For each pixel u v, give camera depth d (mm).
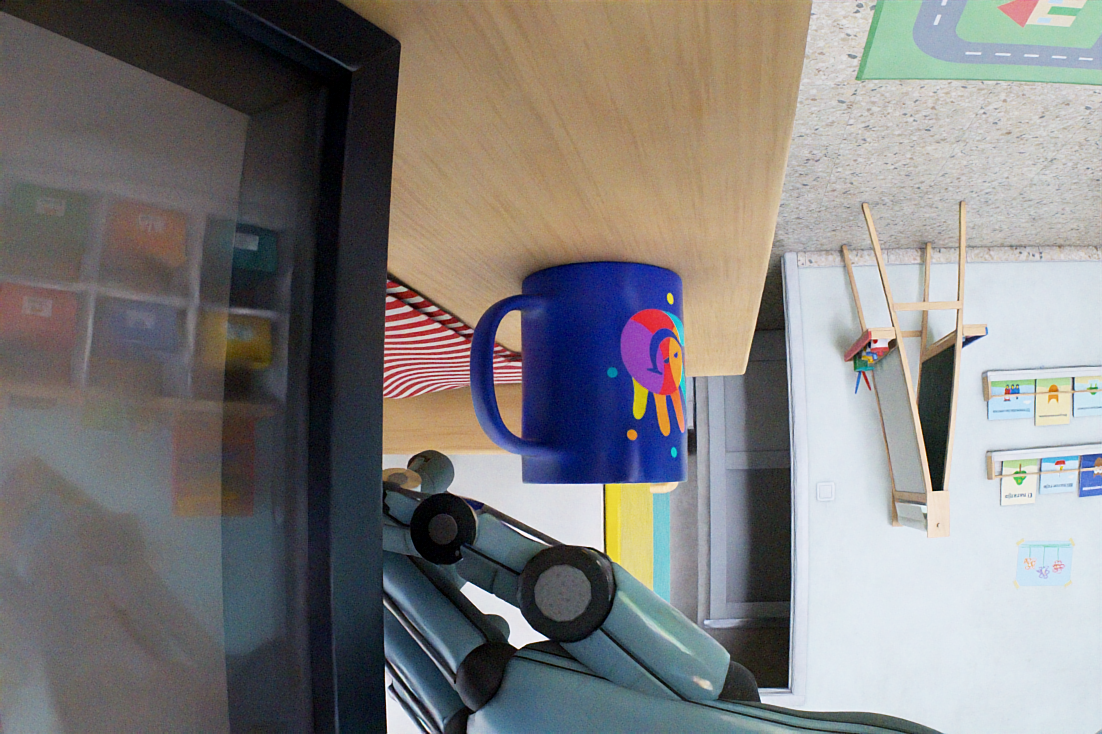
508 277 381
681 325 371
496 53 172
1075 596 2910
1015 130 2025
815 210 2874
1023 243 3146
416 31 161
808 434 3333
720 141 221
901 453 2901
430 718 190
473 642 178
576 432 342
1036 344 3129
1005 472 3049
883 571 3162
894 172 2446
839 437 3298
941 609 3069
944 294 3269
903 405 2753
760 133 214
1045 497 3022
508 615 866
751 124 208
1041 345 3122
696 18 156
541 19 158
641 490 1081
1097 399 2991
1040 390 3053
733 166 239
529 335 367
